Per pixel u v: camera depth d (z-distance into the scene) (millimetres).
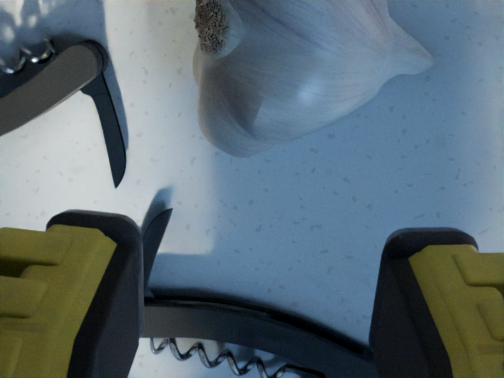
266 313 278
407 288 114
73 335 103
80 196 286
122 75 268
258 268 278
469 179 251
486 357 101
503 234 254
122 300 114
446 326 107
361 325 275
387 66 223
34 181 288
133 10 261
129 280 117
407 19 242
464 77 243
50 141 282
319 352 270
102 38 266
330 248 269
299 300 277
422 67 235
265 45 204
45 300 106
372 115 253
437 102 247
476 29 238
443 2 238
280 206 269
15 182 290
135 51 265
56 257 113
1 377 94
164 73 265
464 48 240
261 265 277
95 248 116
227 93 211
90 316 106
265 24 202
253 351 288
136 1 260
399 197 258
